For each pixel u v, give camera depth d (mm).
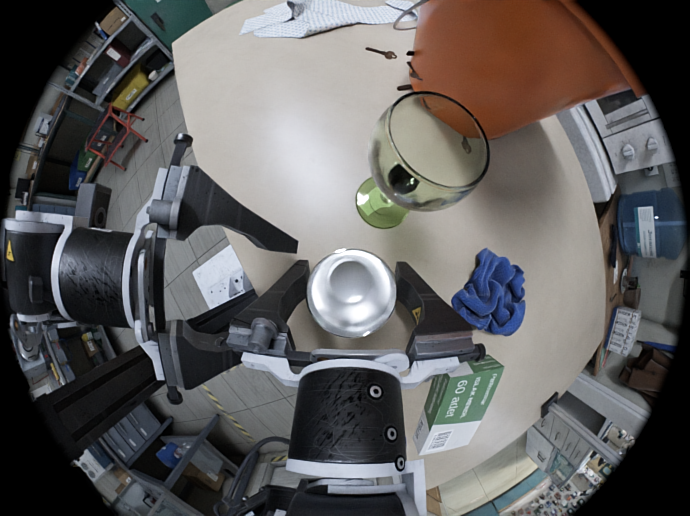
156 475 647
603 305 256
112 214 1046
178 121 1014
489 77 114
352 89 237
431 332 120
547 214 245
